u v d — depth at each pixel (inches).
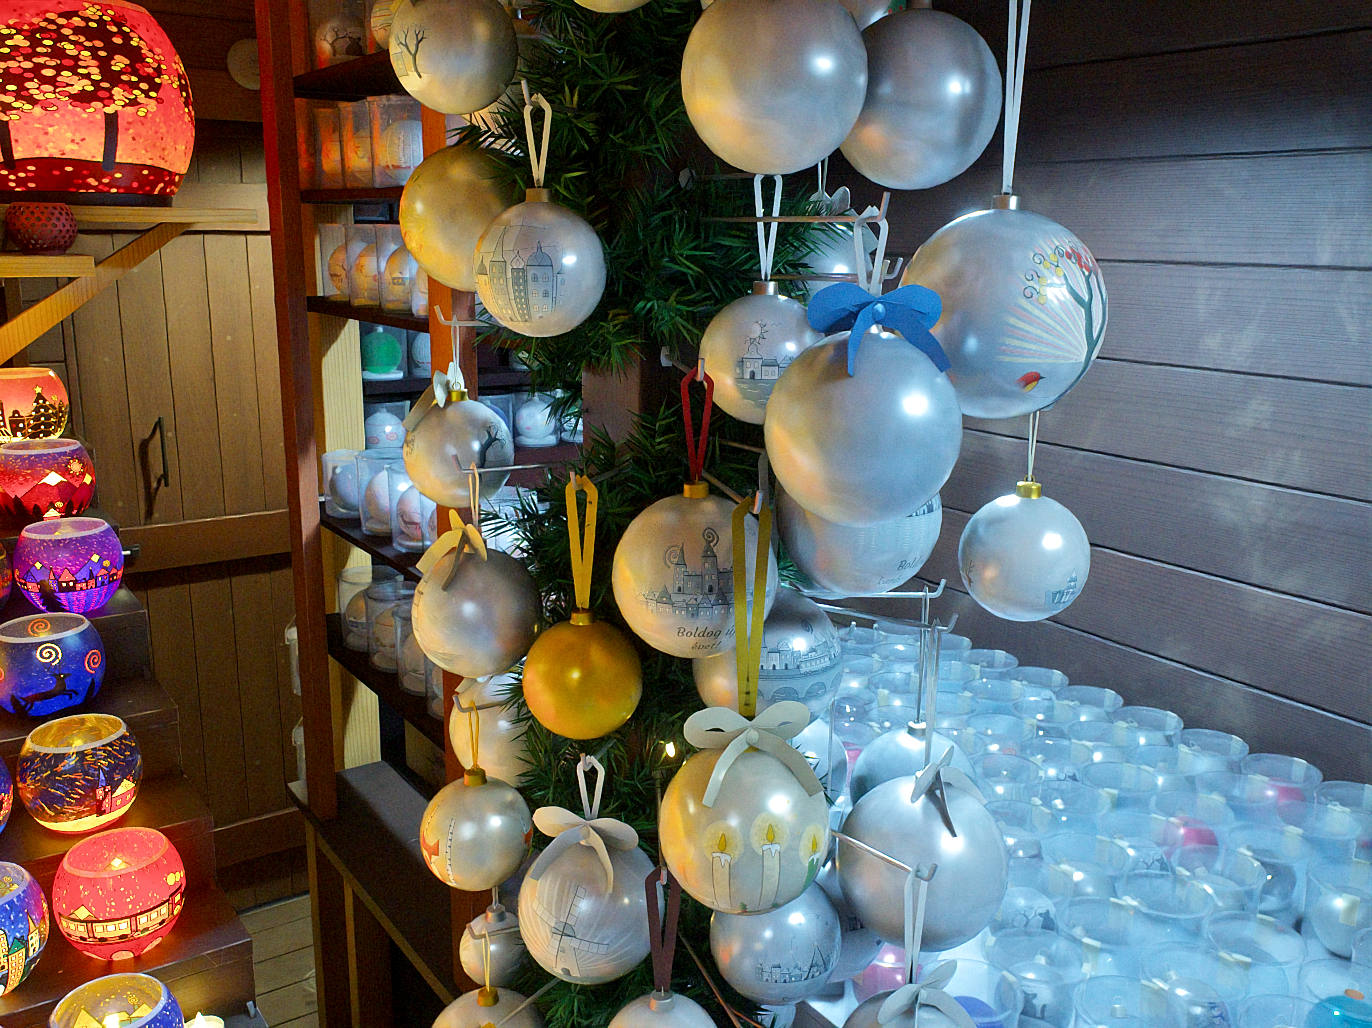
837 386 22.52
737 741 26.53
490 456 33.66
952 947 31.29
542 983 38.52
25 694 47.61
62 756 44.52
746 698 26.94
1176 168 62.70
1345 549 57.97
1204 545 64.04
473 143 32.07
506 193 31.35
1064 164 68.49
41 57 53.47
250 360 117.35
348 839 71.71
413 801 76.54
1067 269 24.59
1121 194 65.52
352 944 84.71
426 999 81.69
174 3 106.19
